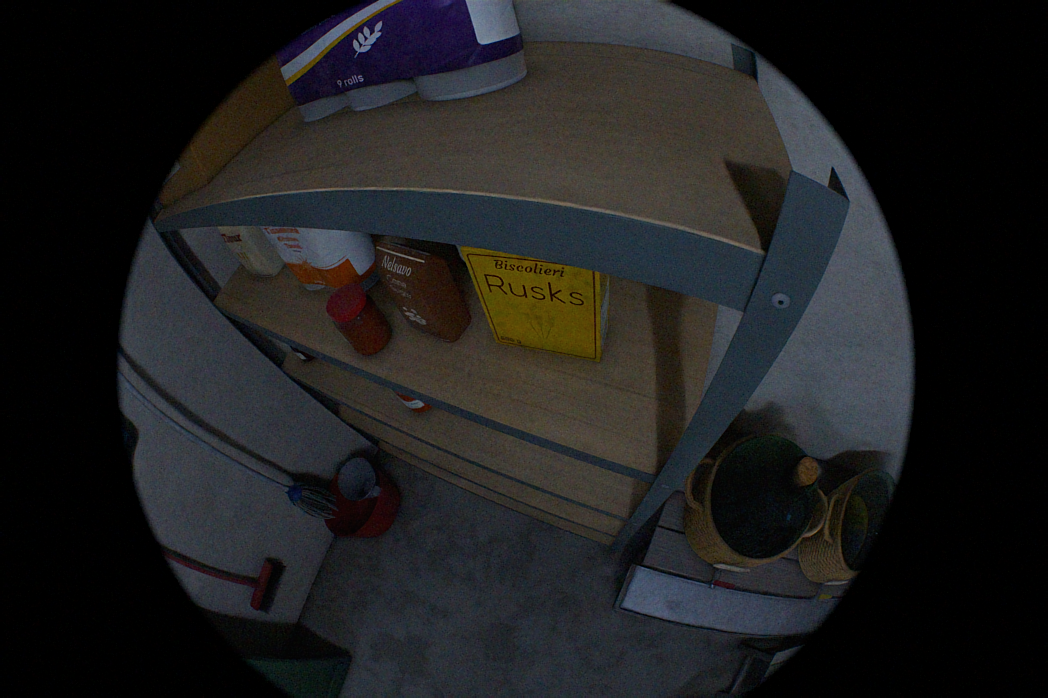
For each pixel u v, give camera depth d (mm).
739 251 157
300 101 337
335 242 614
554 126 229
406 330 661
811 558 741
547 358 587
